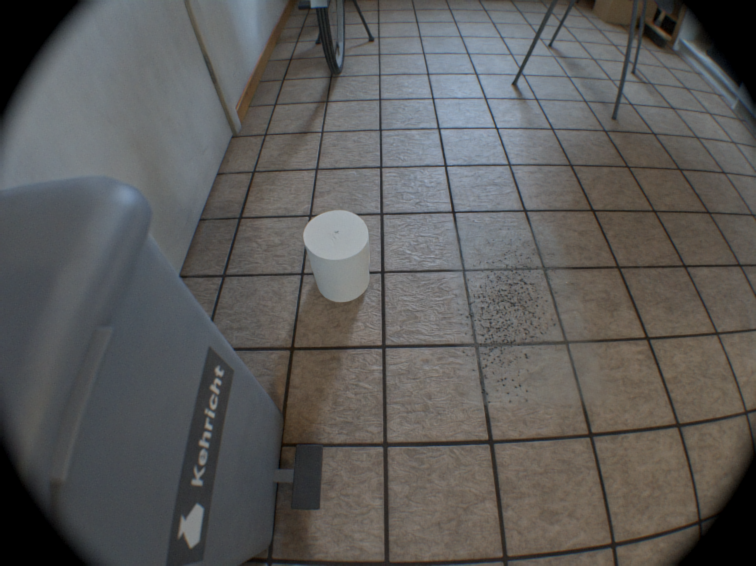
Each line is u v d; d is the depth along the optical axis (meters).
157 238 0.814
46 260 0.192
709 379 0.716
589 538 0.571
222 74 1.108
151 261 0.276
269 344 0.802
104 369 0.219
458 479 0.641
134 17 0.674
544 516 0.598
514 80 1.384
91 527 0.188
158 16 0.762
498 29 1.735
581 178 1.081
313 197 1.062
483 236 0.959
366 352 0.785
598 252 0.920
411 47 1.612
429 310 0.839
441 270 0.903
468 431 0.688
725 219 0.981
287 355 0.787
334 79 1.454
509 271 0.894
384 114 1.293
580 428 0.680
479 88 1.387
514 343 0.788
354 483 0.643
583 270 0.890
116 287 0.219
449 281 0.882
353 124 1.263
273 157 1.173
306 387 0.746
